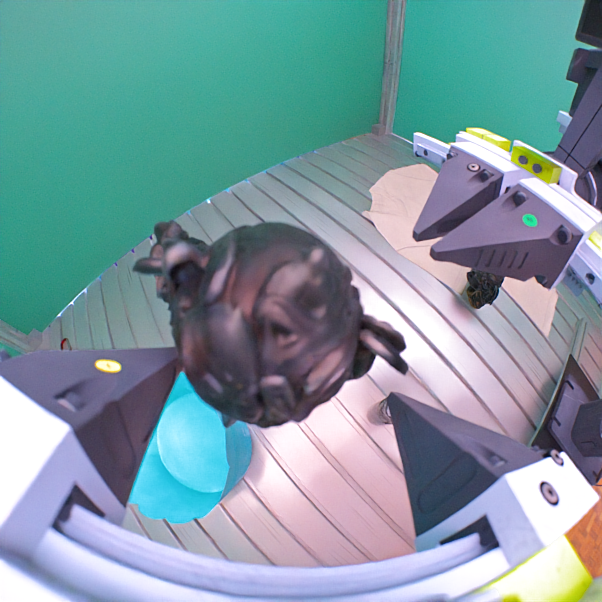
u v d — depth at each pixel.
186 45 0.245
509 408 0.298
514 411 0.294
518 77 0.252
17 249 0.274
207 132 0.438
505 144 0.104
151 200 0.474
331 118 0.598
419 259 0.446
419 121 0.605
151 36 0.193
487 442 0.053
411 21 0.325
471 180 0.095
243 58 0.330
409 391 0.338
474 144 0.106
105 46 0.160
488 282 0.326
